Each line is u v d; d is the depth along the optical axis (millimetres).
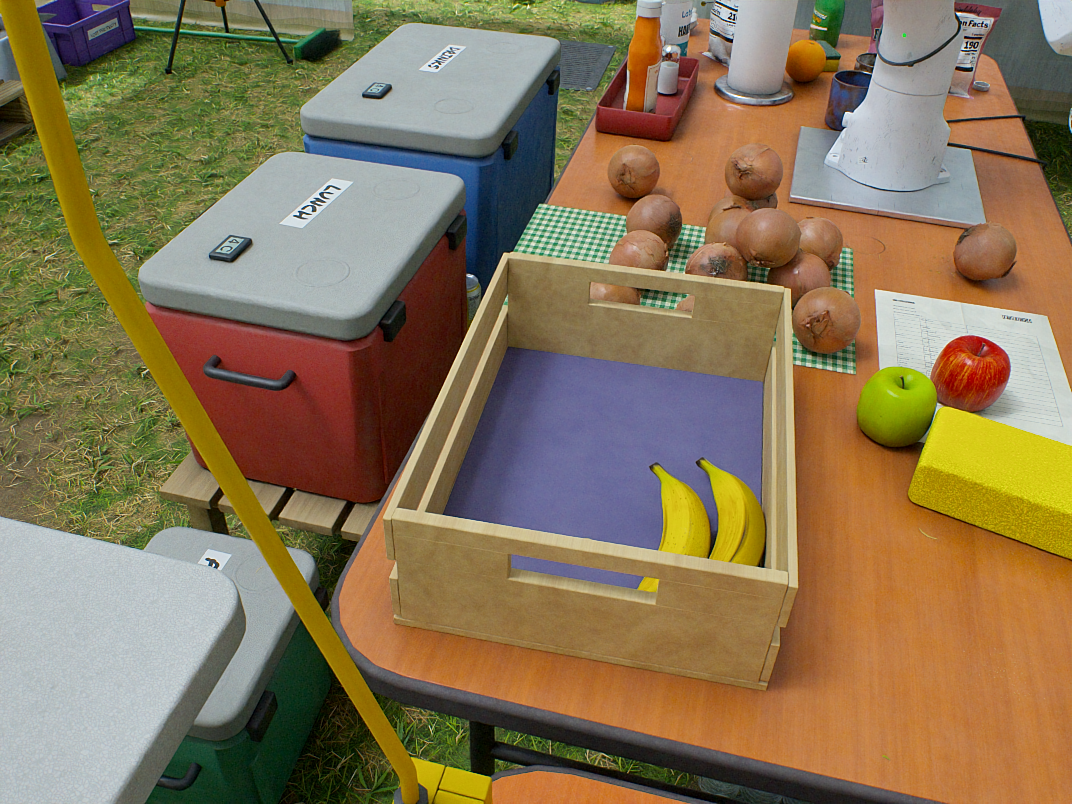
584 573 794
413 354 1471
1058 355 1085
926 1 1219
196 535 1419
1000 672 738
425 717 1523
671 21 1727
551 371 1015
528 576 700
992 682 731
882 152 1372
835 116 1578
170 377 346
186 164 3115
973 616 782
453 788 527
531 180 2017
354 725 1508
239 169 3094
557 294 996
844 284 1194
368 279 1307
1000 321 1138
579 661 737
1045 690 726
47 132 290
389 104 1734
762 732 692
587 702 708
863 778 665
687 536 779
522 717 704
